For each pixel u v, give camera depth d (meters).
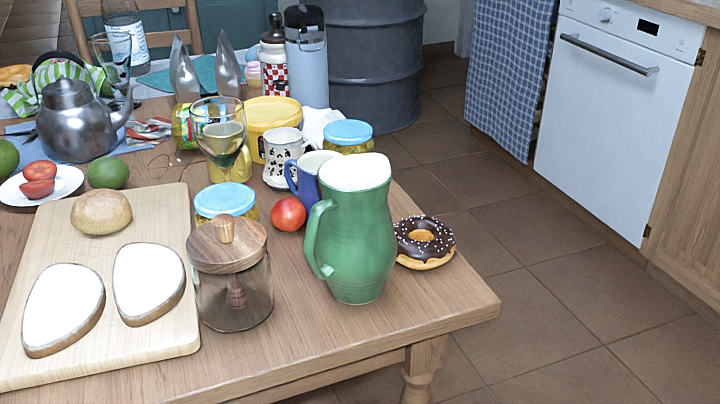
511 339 1.784
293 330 0.763
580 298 1.935
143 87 1.476
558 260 2.104
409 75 2.872
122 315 0.736
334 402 1.595
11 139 1.235
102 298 0.764
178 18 2.793
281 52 1.354
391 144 2.878
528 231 2.255
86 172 1.118
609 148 2.009
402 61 2.822
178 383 0.692
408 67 2.869
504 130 2.577
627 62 1.785
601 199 2.098
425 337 0.786
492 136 2.681
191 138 1.140
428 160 2.738
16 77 1.440
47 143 1.126
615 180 2.014
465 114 2.866
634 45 1.820
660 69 1.748
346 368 0.863
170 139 1.233
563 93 2.169
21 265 0.846
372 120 2.917
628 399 1.595
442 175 2.620
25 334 0.709
